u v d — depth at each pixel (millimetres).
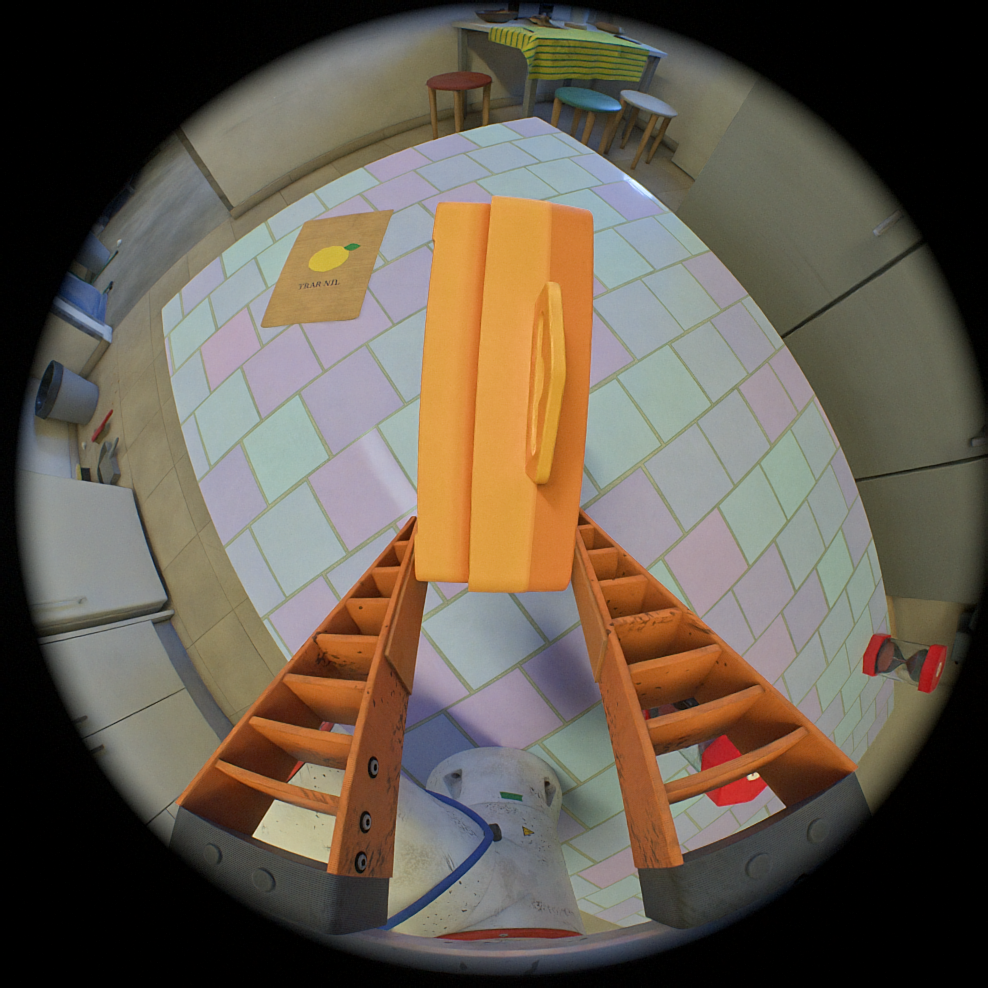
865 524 354
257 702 52
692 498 335
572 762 299
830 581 340
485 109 1019
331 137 1049
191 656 932
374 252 340
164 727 573
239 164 845
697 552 330
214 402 312
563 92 822
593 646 77
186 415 308
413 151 369
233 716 921
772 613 329
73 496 572
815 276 305
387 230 347
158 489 989
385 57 681
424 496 89
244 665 955
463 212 74
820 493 350
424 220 352
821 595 337
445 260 77
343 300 332
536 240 75
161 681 685
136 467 986
